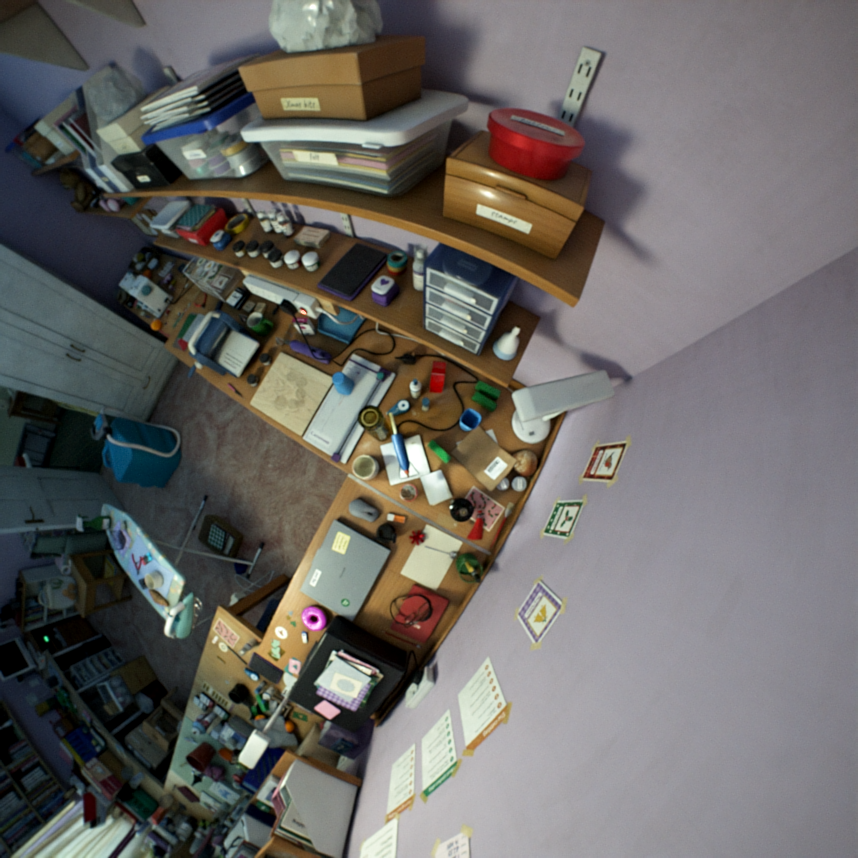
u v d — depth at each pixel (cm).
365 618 93.8
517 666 45.3
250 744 55.3
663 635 22.1
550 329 66.2
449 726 47.9
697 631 18.0
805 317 14.0
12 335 53.8
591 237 29.7
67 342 89.3
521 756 26.2
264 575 178.7
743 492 20.3
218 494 186.8
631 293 41.0
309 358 107.4
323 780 49.6
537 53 12.5
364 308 62.5
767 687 7.9
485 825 18.5
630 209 26.7
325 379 105.2
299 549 181.7
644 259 32.9
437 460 101.7
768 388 19.6
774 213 11.8
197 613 172.4
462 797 26.3
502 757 28.8
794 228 11.1
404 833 25.5
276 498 186.6
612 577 37.7
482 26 11.3
